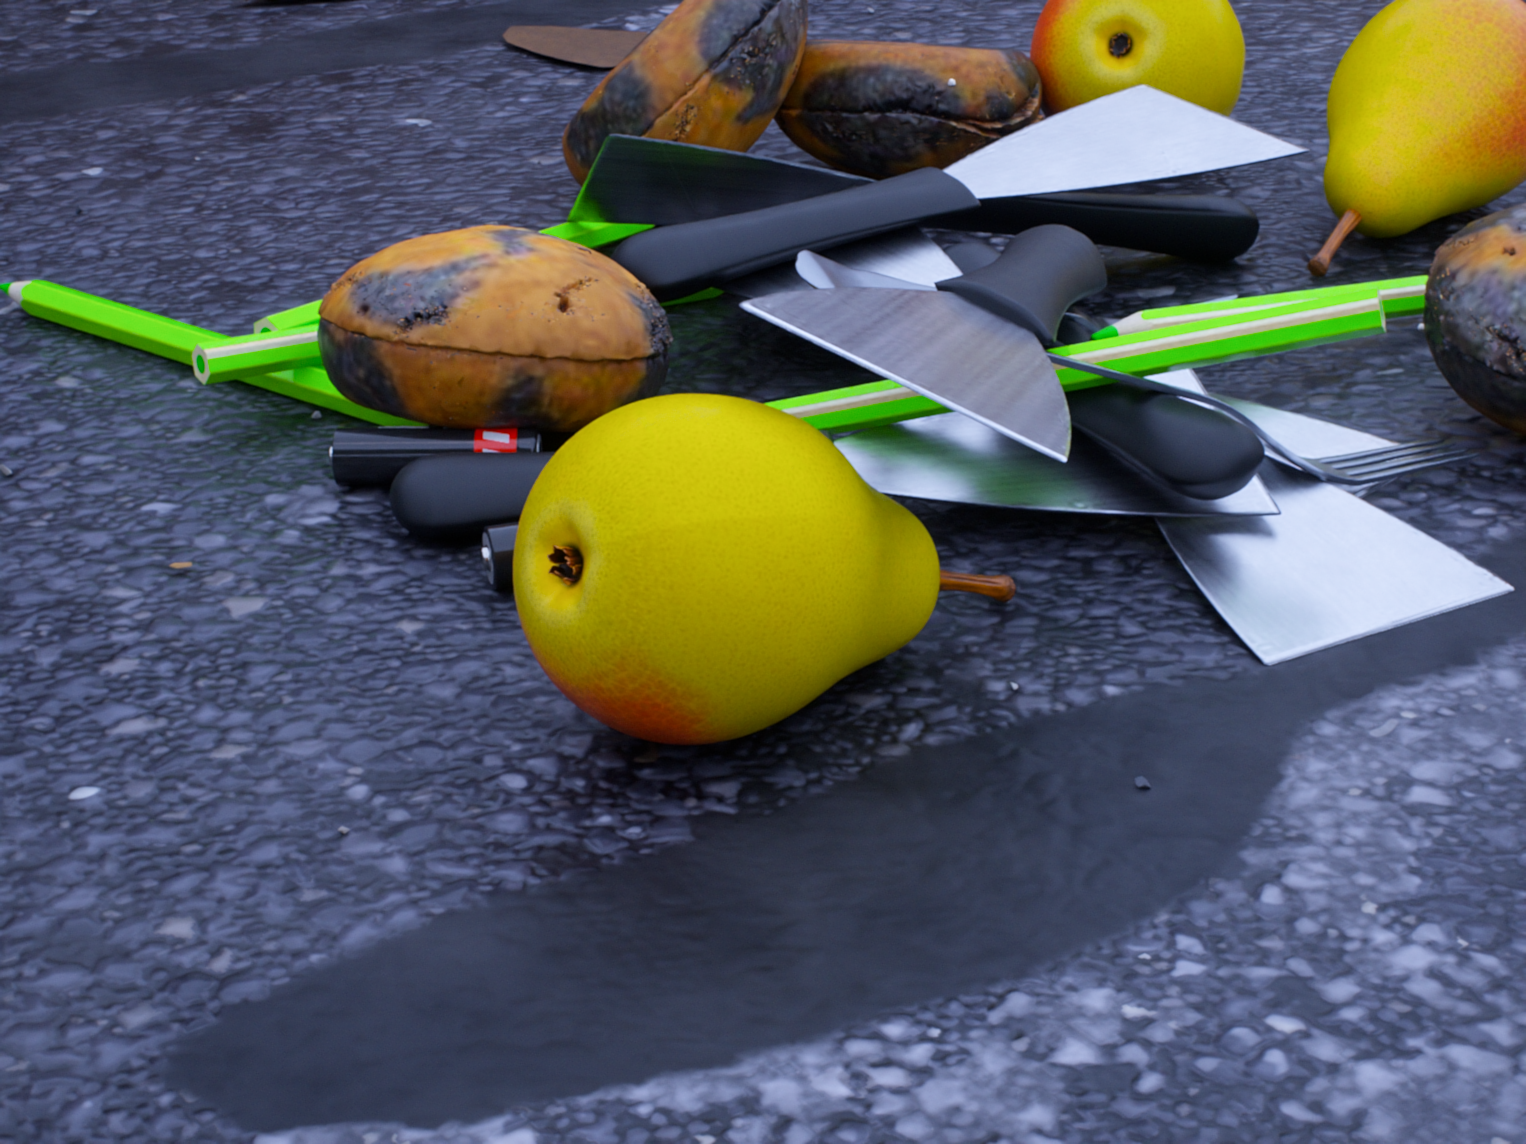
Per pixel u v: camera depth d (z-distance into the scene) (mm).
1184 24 826
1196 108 771
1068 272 646
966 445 623
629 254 682
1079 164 738
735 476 489
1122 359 606
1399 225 778
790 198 761
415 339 622
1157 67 826
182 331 712
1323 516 603
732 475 489
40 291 744
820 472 500
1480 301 645
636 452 492
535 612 503
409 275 633
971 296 596
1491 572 585
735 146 807
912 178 722
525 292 628
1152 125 761
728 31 784
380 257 646
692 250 684
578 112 800
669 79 779
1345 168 776
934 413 625
